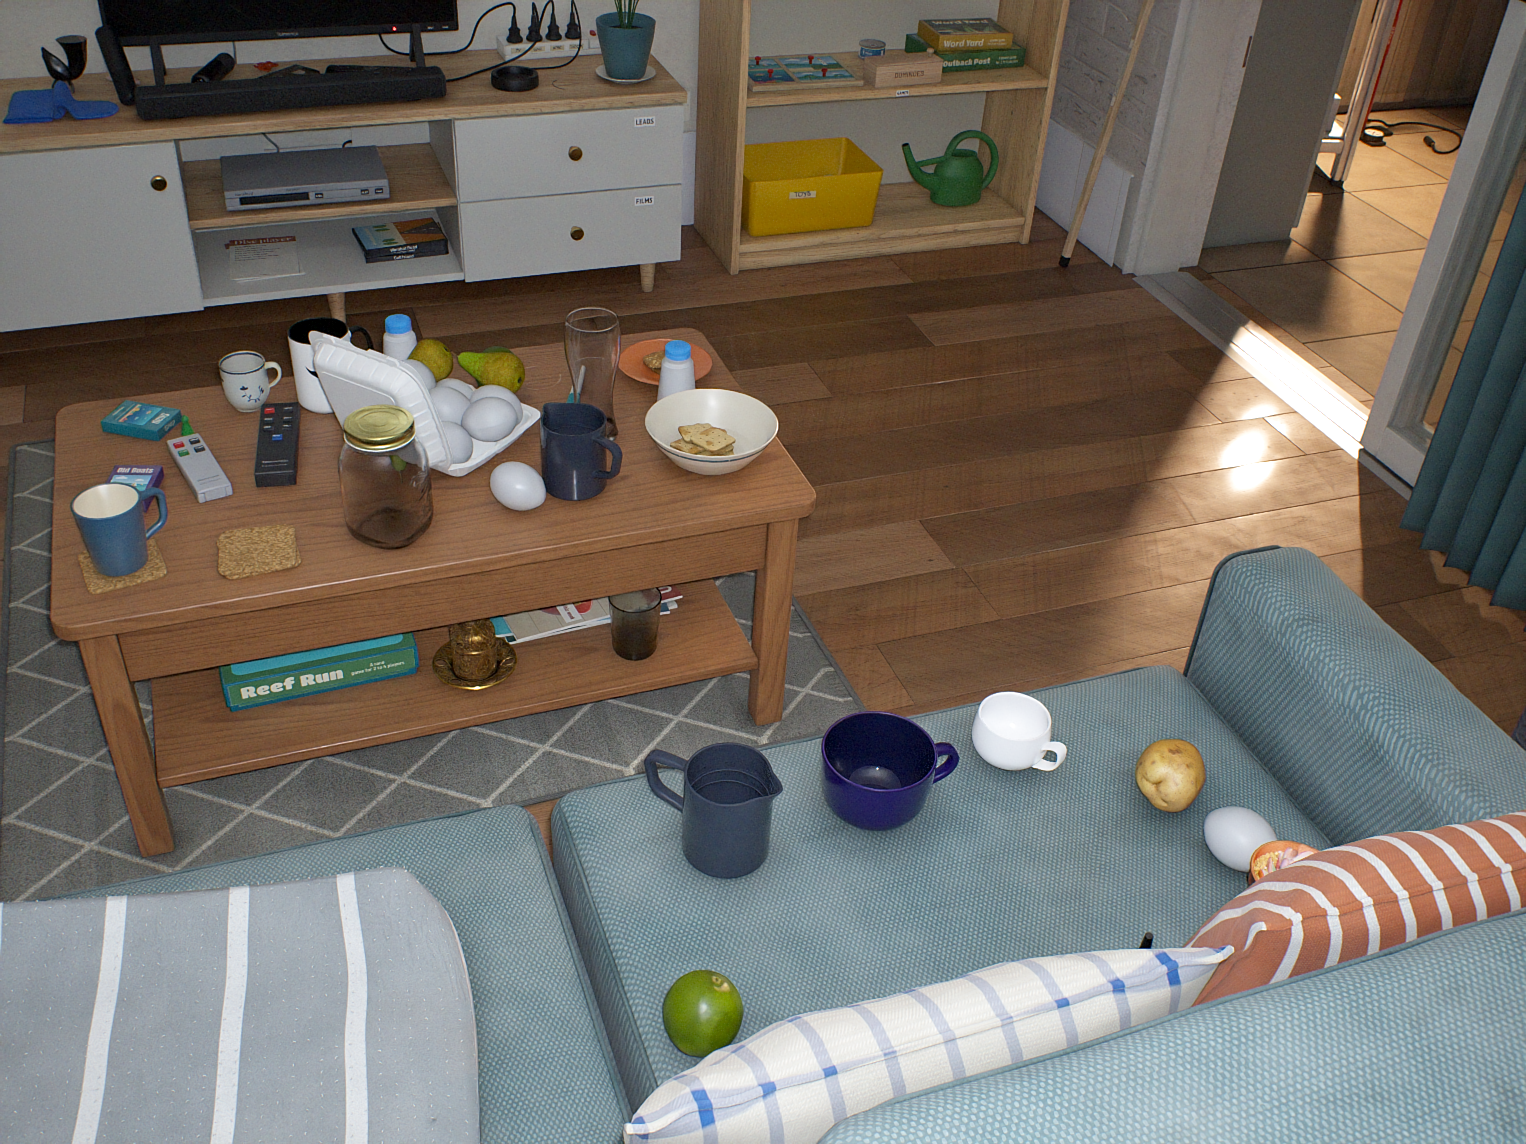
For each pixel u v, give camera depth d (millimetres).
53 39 3072
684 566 2047
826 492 2838
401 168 3299
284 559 1835
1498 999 890
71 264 2945
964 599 2583
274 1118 1182
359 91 2989
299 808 2088
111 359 3111
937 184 3814
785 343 3330
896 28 3700
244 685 2024
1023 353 3353
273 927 1328
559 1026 1311
